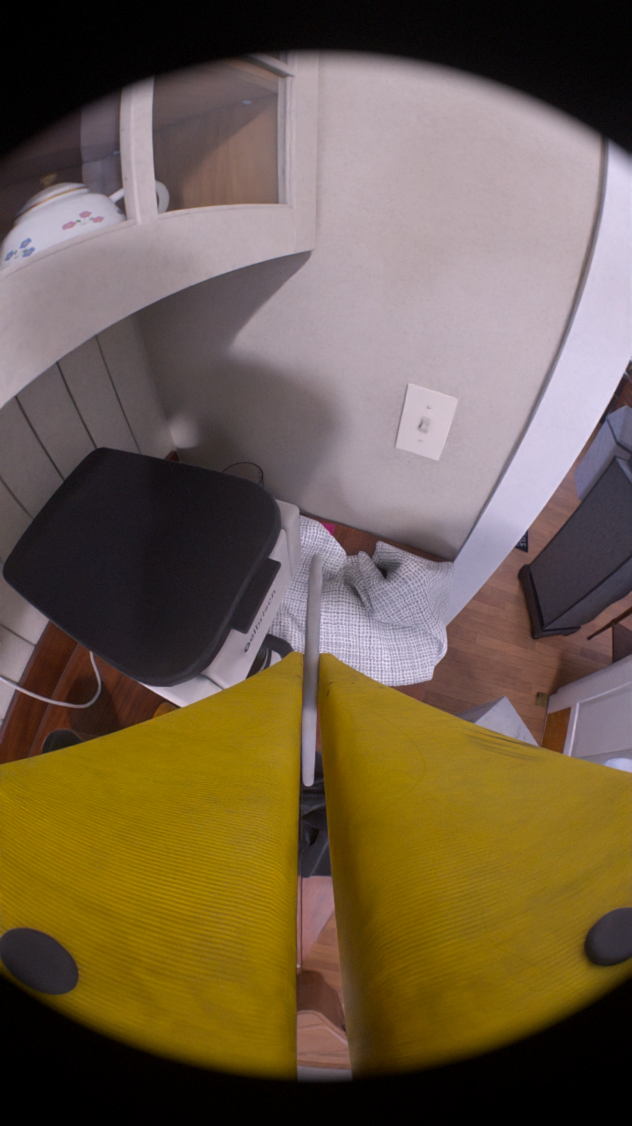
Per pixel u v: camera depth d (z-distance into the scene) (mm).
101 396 416
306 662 89
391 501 595
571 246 145
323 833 359
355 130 107
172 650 208
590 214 94
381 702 51
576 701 1063
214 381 496
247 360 444
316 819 380
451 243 213
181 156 129
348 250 261
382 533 678
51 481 386
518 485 436
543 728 1230
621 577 932
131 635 212
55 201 68
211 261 151
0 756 320
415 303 296
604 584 981
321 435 527
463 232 195
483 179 125
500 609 1558
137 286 116
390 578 518
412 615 513
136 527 260
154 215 89
